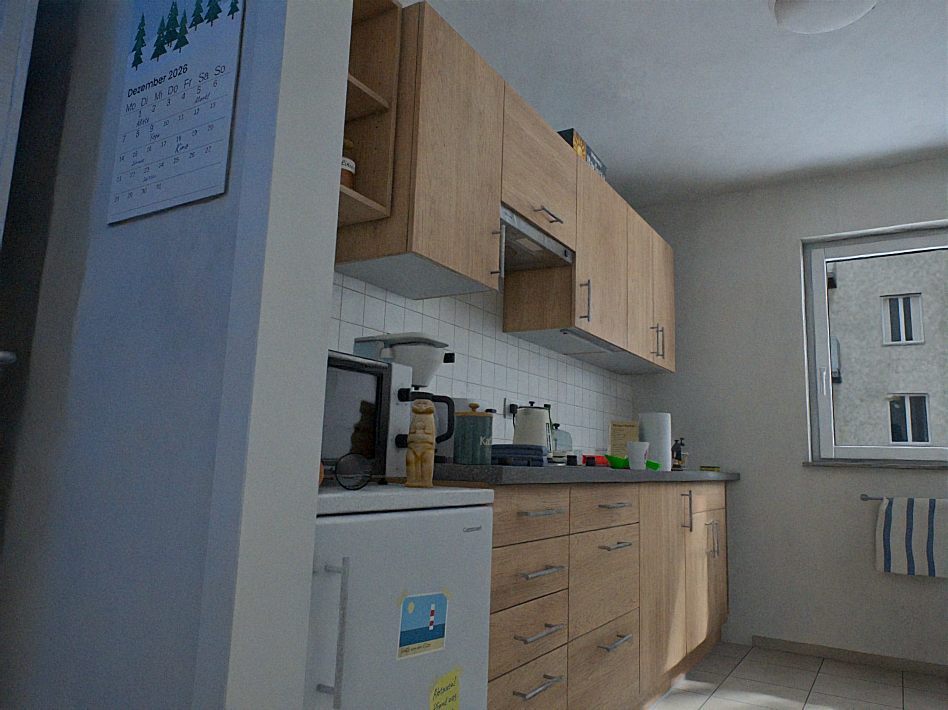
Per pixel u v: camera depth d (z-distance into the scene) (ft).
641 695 8.174
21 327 4.111
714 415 12.655
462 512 4.432
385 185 5.882
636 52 8.790
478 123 6.805
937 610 10.459
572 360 11.128
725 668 10.339
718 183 12.706
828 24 7.689
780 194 12.645
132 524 3.227
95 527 3.383
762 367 12.342
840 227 12.018
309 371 3.133
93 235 3.832
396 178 5.953
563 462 7.110
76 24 4.351
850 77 9.172
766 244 12.638
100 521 3.368
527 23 8.289
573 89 9.707
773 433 12.073
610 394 12.532
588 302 8.714
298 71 3.177
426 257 5.919
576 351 10.494
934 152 11.196
